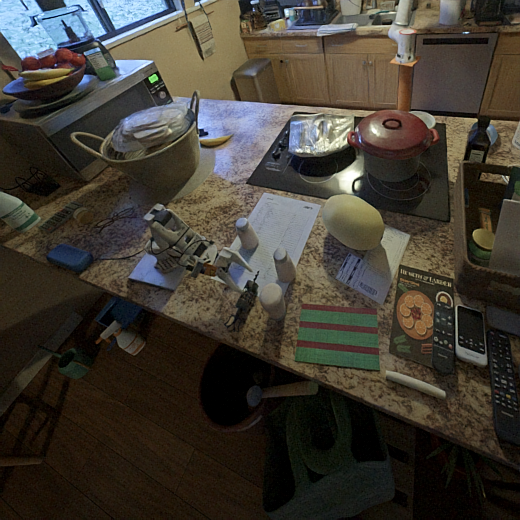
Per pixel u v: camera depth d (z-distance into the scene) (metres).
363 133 1.001
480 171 0.891
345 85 2.878
